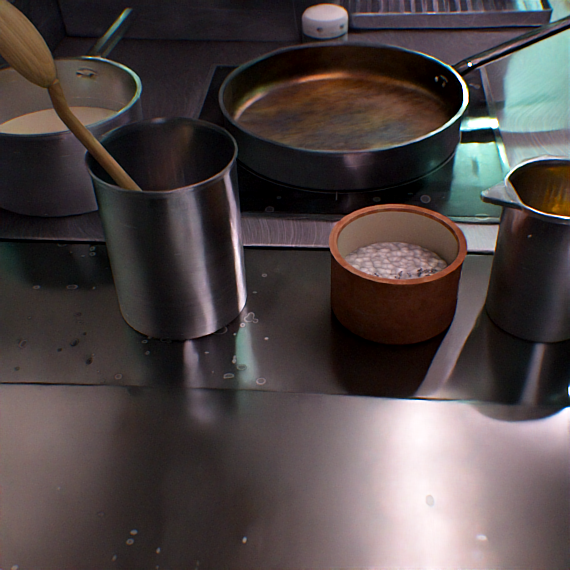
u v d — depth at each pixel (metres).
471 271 0.726
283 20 1.128
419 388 0.614
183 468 0.532
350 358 0.641
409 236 0.700
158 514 0.505
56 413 0.574
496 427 0.553
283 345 0.655
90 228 0.795
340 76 1.029
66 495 0.519
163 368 0.638
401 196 0.819
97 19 1.151
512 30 1.151
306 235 0.777
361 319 0.643
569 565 0.474
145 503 0.512
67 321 0.686
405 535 0.490
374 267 0.676
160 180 0.689
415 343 0.653
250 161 0.859
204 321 0.655
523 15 1.145
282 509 0.505
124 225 0.595
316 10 1.070
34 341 0.667
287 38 1.144
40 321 0.687
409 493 0.513
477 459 0.533
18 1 1.017
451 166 0.863
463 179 0.841
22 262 0.753
